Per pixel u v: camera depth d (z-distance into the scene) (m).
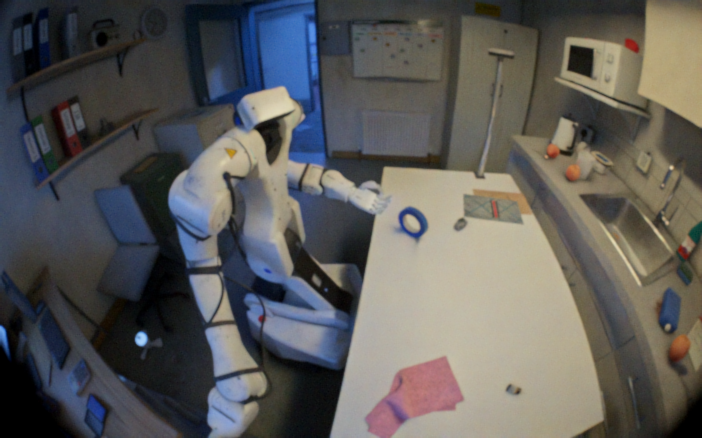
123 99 1.074
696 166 0.279
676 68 0.259
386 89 2.518
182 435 0.164
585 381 0.248
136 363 0.587
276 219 0.616
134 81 1.149
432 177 1.226
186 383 0.643
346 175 2.648
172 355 0.766
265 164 0.508
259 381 0.321
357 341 0.514
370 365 0.451
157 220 1.192
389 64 2.364
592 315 0.462
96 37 0.598
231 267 1.490
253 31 2.446
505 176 1.212
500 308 0.559
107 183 0.975
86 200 0.773
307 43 4.188
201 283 0.414
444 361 0.443
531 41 1.662
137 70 1.154
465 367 0.418
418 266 0.740
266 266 0.671
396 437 0.271
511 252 0.748
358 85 2.532
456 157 2.363
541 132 1.788
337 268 1.146
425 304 0.610
